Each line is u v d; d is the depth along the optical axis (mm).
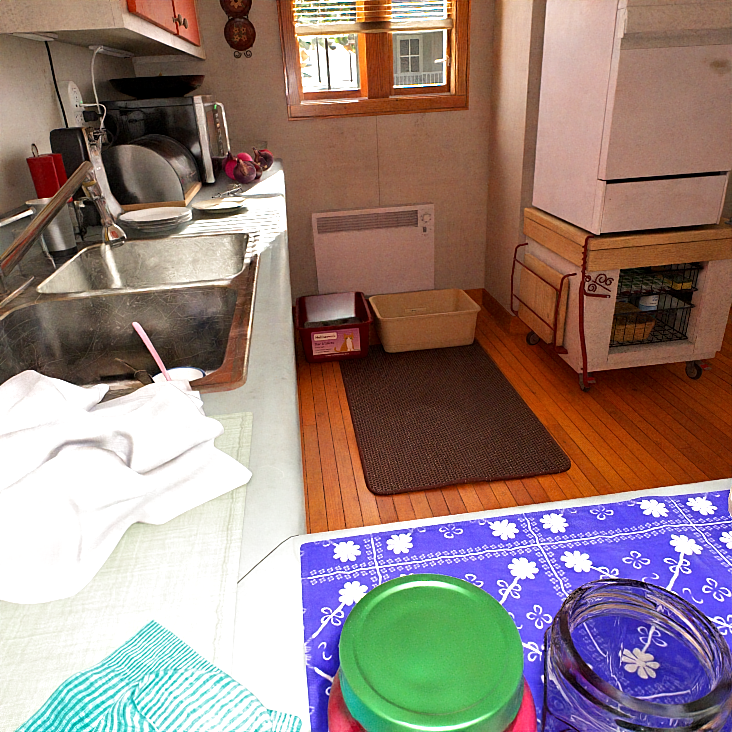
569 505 445
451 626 206
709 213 2022
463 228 3067
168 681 310
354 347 2641
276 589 386
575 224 2145
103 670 329
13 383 542
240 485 486
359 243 2938
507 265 2827
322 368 2630
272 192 1875
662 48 1768
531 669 323
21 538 419
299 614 367
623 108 1828
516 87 2496
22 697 324
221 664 336
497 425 2109
